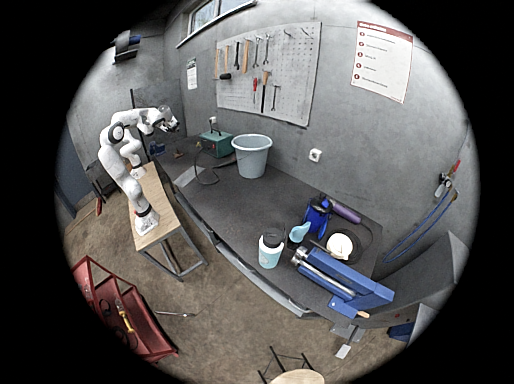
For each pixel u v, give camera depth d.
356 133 0.679
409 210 0.611
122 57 0.878
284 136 1.018
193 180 1.042
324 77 0.621
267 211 0.864
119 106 1.503
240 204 0.893
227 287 1.206
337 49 0.474
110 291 0.514
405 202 0.619
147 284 1.020
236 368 0.545
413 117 0.412
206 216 0.800
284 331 0.888
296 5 0.378
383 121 0.542
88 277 0.318
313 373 0.293
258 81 0.878
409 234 0.649
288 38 0.567
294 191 1.015
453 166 0.299
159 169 2.057
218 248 1.353
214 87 1.215
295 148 1.009
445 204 0.404
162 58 1.616
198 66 1.192
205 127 1.685
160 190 1.088
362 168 0.748
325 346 0.720
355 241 0.711
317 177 1.003
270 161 1.238
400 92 0.398
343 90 0.599
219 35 0.806
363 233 0.751
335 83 0.604
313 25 0.433
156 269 1.190
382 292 0.300
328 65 0.564
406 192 0.596
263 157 0.993
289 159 1.094
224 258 1.453
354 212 0.808
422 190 0.513
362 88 0.525
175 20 0.907
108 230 1.355
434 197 0.459
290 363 0.609
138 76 1.481
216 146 1.202
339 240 0.500
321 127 0.804
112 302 0.450
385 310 0.504
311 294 0.504
